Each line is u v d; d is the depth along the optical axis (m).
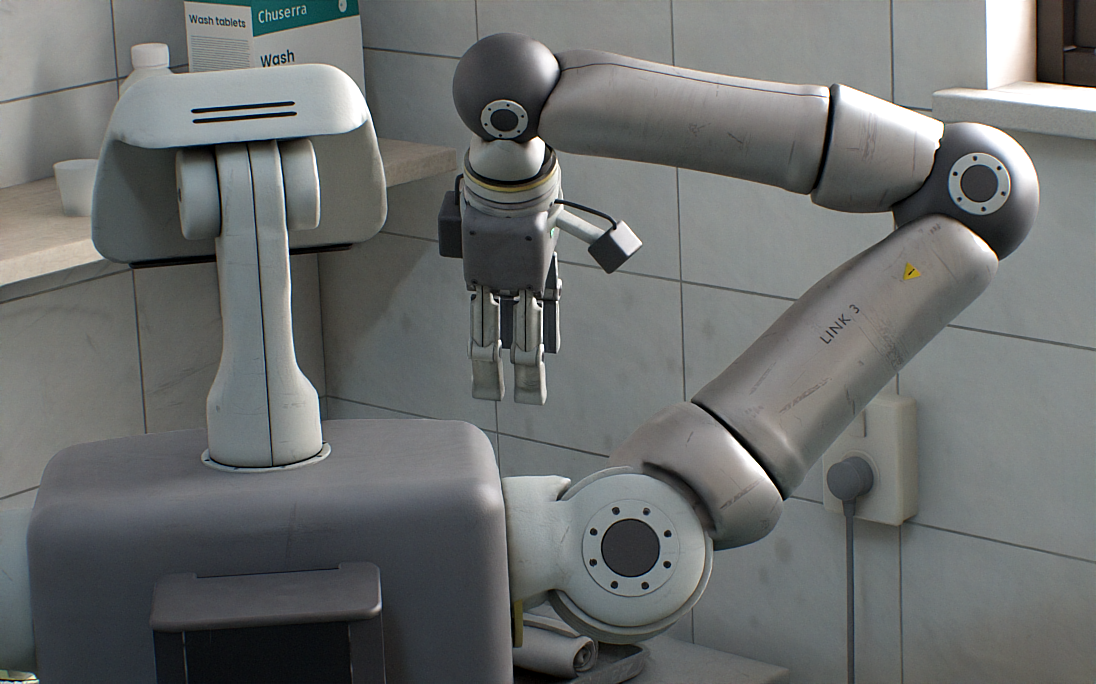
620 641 2.028
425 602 1.895
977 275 2.037
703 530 1.990
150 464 1.956
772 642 2.970
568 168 3.013
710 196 2.900
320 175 1.973
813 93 2.049
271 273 1.905
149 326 3.124
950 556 2.802
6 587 1.945
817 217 2.819
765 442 1.997
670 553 1.973
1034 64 2.711
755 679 2.884
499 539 1.897
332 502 1.882
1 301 2.982
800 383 2.007
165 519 1.874
